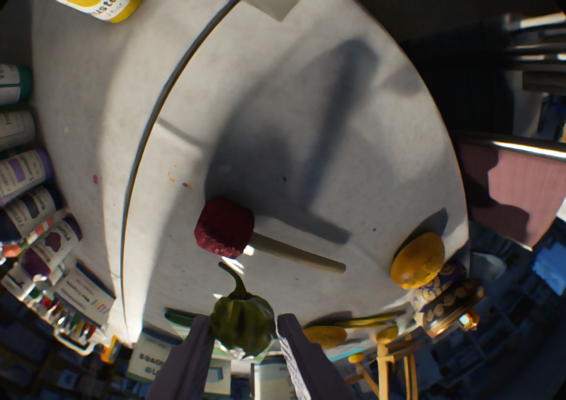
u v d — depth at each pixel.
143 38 0.051
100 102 0.063
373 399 1.301
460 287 0.147
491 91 0.200
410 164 0.103
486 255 0.328
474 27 0.131
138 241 0.118
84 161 0.078
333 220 0.120
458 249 0.181
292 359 0.053
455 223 0.146
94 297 0.136
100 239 0.115
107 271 0.141
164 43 0.056
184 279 0.144
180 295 0.159
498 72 0.147
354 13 0.055
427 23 0.443
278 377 0.280
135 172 0.097
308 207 0.113
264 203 0.109
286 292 0.161
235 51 0.065
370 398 1.336
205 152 0.090
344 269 0.120
